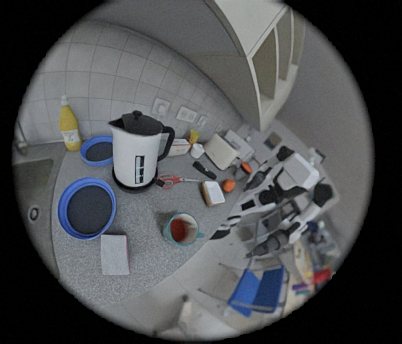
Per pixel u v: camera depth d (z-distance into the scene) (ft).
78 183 0.427
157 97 1.118
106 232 0.393
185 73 1.012
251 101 1.118
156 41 0.469
